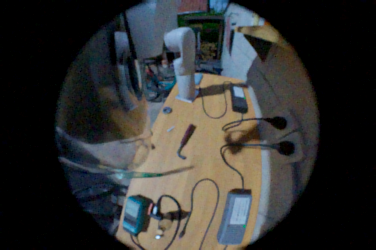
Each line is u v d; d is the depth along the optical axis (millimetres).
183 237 165
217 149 321
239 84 524
